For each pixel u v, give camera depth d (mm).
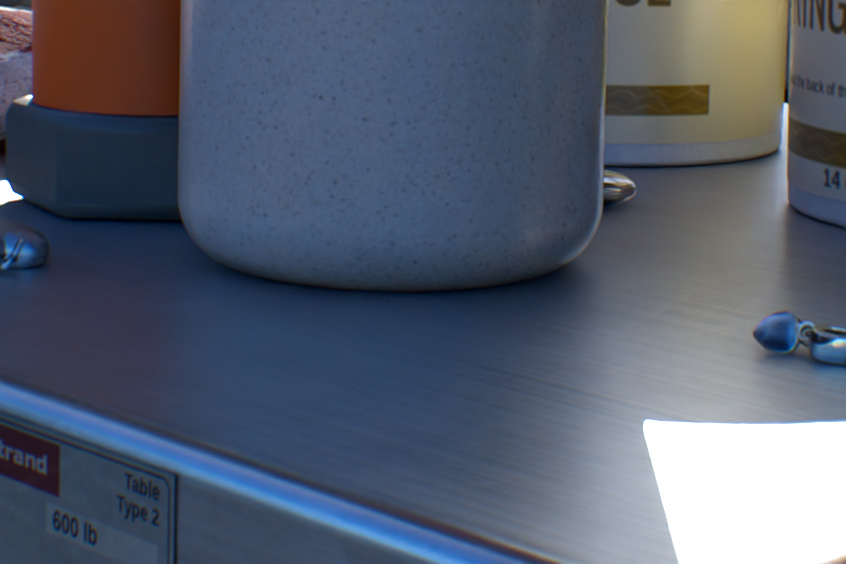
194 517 314
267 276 423
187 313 399
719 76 581
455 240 411
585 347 380
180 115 439
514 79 414
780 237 485
